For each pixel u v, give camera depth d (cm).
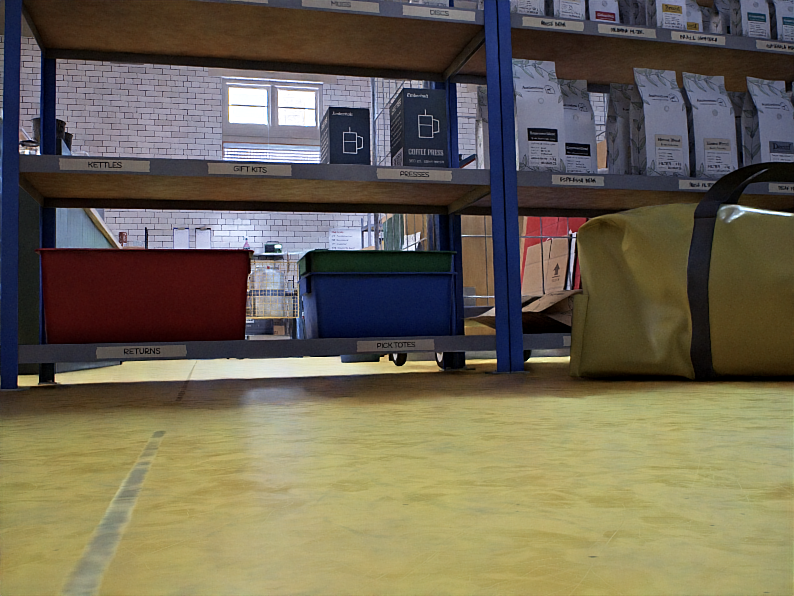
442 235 241.2
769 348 124.6
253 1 186.0
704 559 24.5
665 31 215.5
